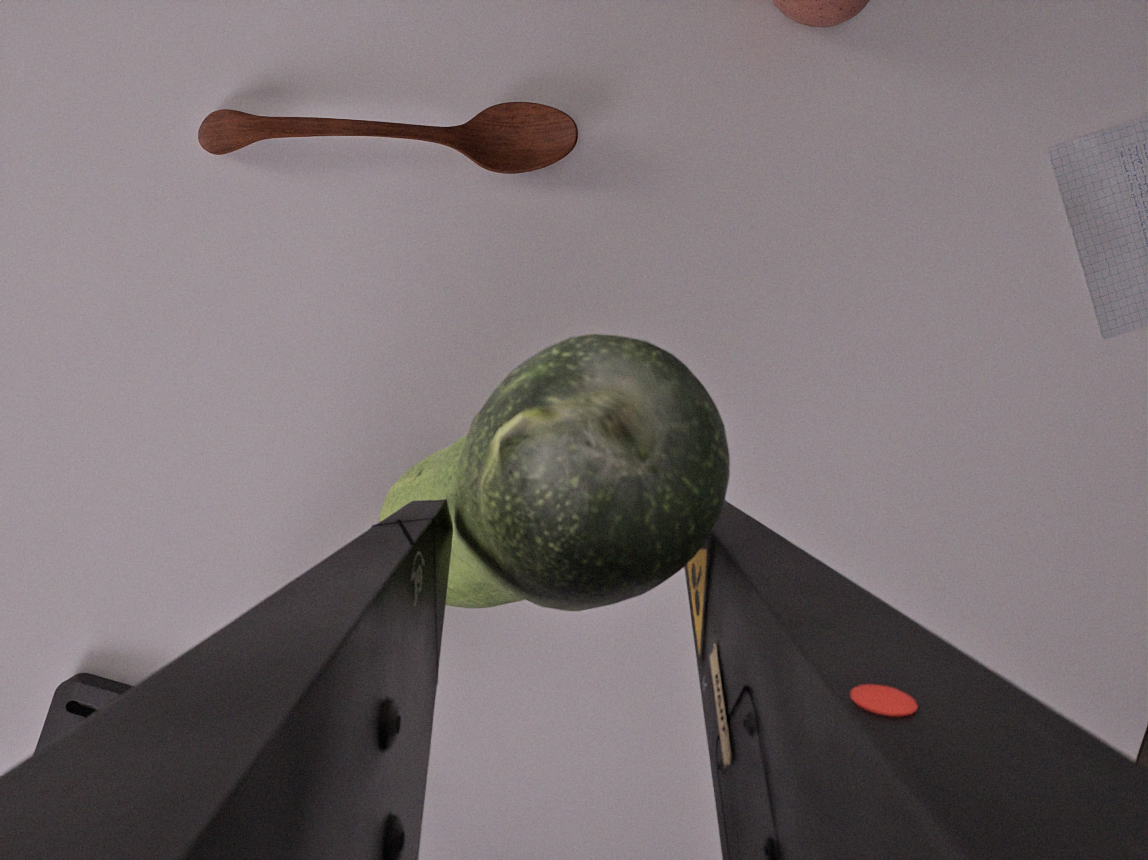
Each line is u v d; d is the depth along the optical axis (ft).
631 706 1.324
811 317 1.340
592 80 1.299
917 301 1.356
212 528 1.259
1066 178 1.374
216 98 1.247
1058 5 1.368
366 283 1.273
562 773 1.316
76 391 1.237
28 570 1.235
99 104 1.232
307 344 1.267
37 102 1.224
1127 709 1.404
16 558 1.234
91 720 0.186
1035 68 1.367
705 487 0.284
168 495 1.252
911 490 1.361
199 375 1.253
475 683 1.301
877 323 1.350
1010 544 1.379
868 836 0.172
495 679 1.303
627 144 1.306
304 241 1.263
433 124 1.278
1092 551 1.393
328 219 1.266
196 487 1.256
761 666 0.266
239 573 1.264
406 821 0.317
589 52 1.298
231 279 1.255
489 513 0.306
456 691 1.298
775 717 0.249
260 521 1.265
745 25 1.320
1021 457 1.378
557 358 0.296
